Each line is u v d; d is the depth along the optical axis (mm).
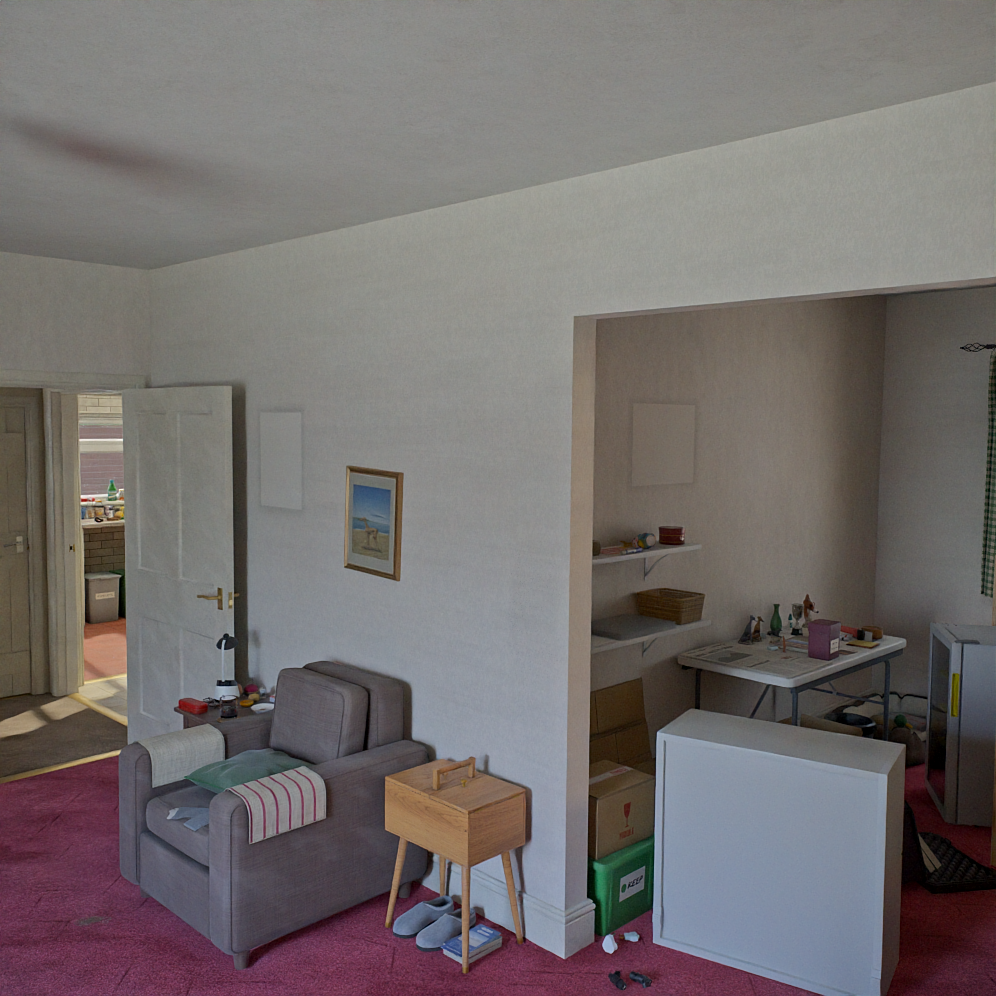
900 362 6138
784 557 5473
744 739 3408
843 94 2419
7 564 6442
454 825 3324
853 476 6008
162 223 4096
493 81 2341
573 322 3274
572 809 3423
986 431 5803
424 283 3793
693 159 2918
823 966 3243
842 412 5856
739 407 5053
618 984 3235
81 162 3140
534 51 2151
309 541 4425
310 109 2568
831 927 3221
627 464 4422
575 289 3260
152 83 2391
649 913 3739
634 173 3071
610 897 3562
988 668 4513
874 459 6198
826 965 3237
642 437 4489
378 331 4006
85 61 2254
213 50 2171
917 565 6121
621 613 4457
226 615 4666
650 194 3032
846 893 3190
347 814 3540
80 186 3466
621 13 1950
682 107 2521
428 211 3757
